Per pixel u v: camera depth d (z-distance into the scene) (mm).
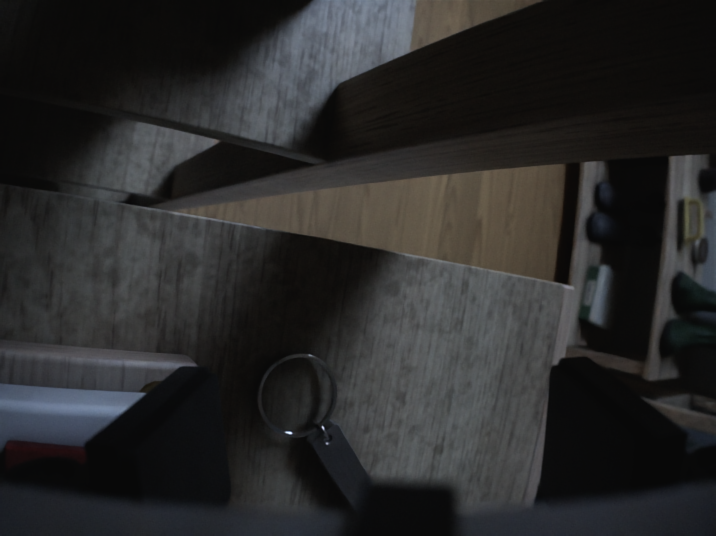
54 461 60
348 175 271
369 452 225
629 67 113
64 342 152
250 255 187
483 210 1525
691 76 98
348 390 216
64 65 176
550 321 293
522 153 173
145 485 64
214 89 212
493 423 272
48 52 172
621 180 1802
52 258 149
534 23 141
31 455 113
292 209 1178
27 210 143
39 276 147
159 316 170
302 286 200
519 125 146
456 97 170
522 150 170
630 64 112
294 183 324
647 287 1767
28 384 133
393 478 235
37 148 478
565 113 130
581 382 81
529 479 299
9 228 140
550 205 1716
